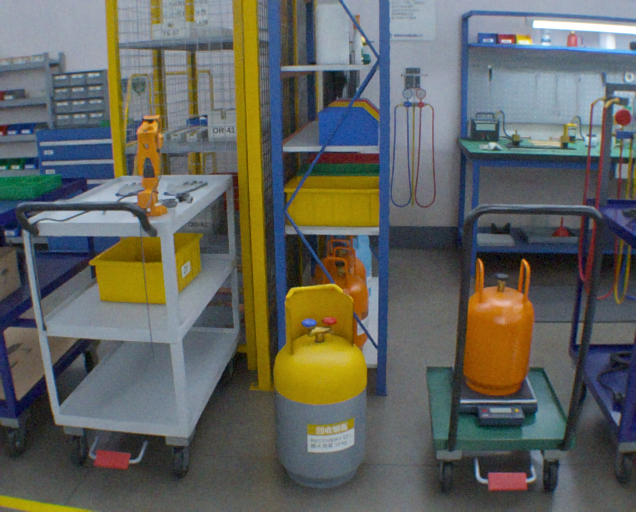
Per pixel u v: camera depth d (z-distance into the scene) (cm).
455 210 457.8
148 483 203.7
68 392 263.4
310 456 195.8
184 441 203.3
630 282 382.8
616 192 439.7
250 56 229.9
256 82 232.4
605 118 220.8
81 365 288.8
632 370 179.3
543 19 375.2
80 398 218.8
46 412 246.4
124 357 251.9
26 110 473.5
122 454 196.7
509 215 454.1
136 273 214.4
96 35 451.2
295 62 332.4
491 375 203.2
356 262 291.4
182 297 222.9
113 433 233.2
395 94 440.1
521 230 429.6
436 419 203.9
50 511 186.5
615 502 184.1
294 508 192.0
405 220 464.2
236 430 236.7
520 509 186.0
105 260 224.1
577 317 246.2
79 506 190.1
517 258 437.6
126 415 208.4
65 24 451.2
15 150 483.8
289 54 328.6
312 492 199.8
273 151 238.5
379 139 232.9
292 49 327.7
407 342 310.3
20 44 459.1
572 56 417.5
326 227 252.6
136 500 194.6
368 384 270.3
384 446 224.6
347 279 259.7
